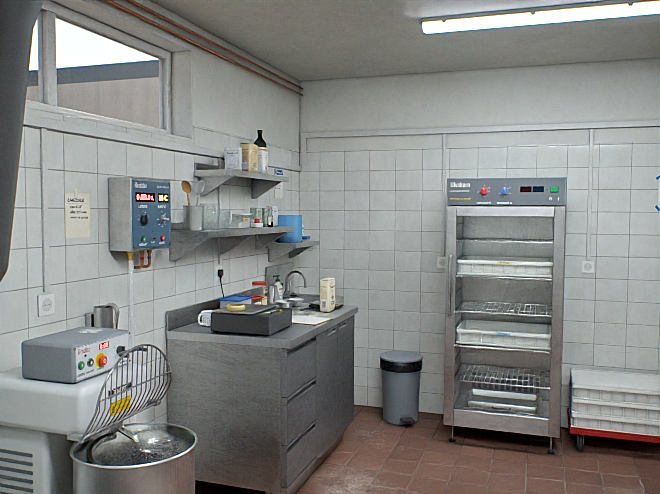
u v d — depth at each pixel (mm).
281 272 4648
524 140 4448
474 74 4536
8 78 211
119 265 2906
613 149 4267
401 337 4810
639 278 4255
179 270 3388
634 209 4244
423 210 4705
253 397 3119
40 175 2438
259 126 4292
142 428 2350
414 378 4487
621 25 3442
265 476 3120
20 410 2073
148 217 2896
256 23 3445
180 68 3474
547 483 3542
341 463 3803
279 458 3090
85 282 2693
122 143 2906
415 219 4728
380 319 4856
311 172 4977
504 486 3499
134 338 3027
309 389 3362
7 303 2302
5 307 2294
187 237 3249
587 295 4367
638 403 3870
